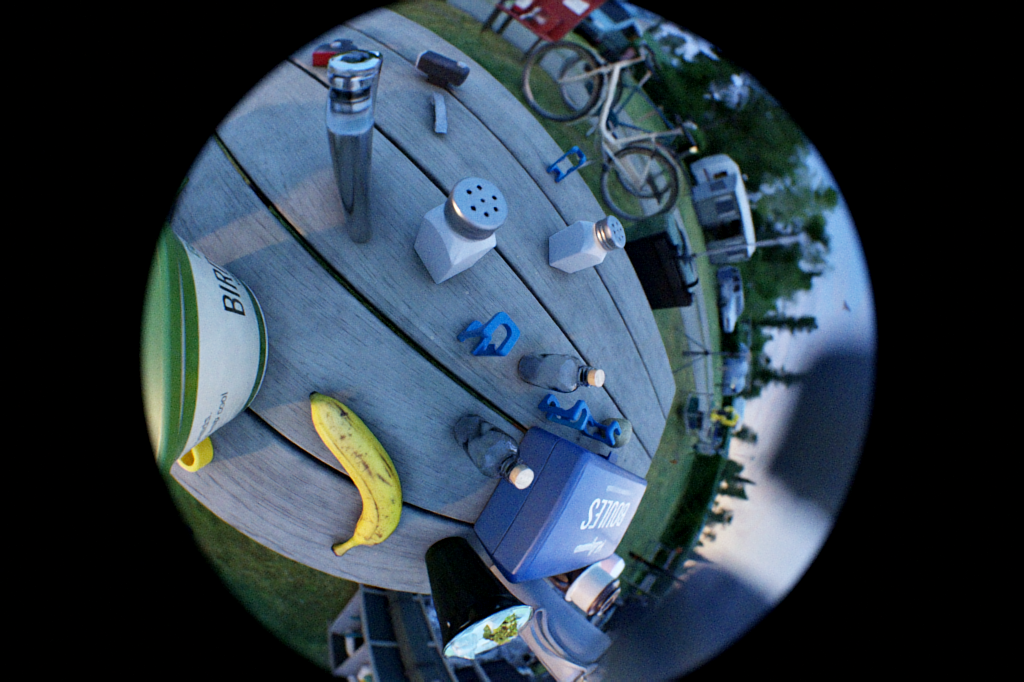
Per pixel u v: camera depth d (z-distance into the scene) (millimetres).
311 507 122
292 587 397
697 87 3848
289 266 117
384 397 167
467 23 692
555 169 272
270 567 366
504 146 230
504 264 230
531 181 250
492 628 91
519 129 237
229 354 63
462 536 207
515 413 244
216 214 63
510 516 187
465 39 738
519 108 236
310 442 129
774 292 9640
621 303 378
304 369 129
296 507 114
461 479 208
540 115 1202
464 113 187
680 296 547
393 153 152
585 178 1513
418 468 183
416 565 173
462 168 195
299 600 390
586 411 229
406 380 178
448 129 179
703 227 7040
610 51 687
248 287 95
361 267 152
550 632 120
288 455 117
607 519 221
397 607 524
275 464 109
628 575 3179
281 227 108
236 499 78
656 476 2797
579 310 304
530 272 251
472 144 198
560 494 169
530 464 214
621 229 203
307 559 107
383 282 163
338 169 68
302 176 108
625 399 398
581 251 220
